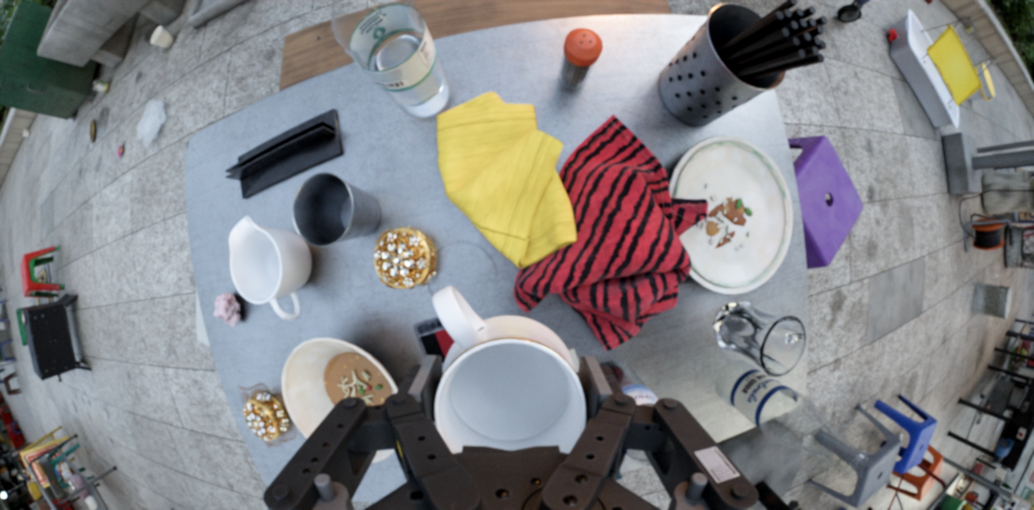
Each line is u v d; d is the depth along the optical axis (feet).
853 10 2.606
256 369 1.189
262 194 1.159
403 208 1.191
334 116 1.141
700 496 0.251
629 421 0.353
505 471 0.280
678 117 1.205
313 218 0.998
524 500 0.245
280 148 1.043
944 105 2.601
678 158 1.225
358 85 1.158
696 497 0.250
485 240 1.209
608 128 1.179
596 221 1.082
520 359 0.708
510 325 0.618
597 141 1.190
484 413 0.668
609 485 0.261
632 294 1.038
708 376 1.273
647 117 1.213
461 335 0.474
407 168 1.185
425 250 1.109
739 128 1.231
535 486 0.262
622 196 1.084
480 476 0.271
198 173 1.132
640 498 0.245
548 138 1.085
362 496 1.237
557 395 0.675
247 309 1.176
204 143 1.126
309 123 1.137
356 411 0.341
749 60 0.707
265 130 1.145
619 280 1.129
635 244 1.018
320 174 0.902
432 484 0.227
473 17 1.857
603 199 1.092
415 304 1.208
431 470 0.251
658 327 1.251
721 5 0.789
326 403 1.131
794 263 1.270
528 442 0.573
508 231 1.157
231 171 1.056
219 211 1.149
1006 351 3.120
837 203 2.030
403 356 1.215
